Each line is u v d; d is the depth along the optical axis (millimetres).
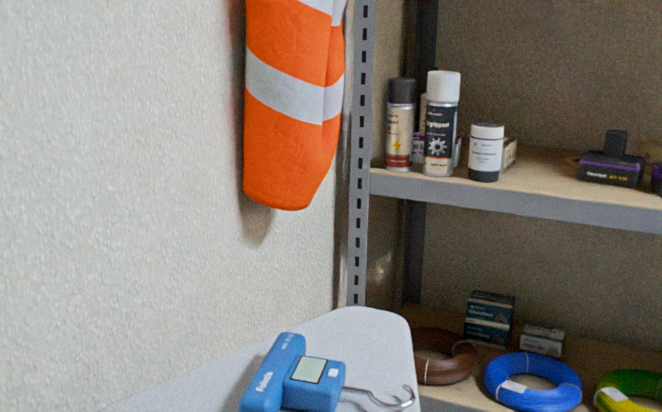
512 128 1542
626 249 1505
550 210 1141
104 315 750
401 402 667
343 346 771
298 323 1232
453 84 1189
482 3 1503
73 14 653
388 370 724
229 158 946
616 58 1421
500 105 1540
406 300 1735
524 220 1581
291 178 953
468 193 1191
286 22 864
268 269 1097
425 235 1690
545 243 1575
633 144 1448
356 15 1192
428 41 1554
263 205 1053
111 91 715
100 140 709
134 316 799
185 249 877
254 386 628
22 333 647
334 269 1358
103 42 695
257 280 1067
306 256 1226
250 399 610
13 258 625
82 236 704
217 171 922
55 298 680
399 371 722
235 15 912
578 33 1439
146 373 835
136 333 806
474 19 1518
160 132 799
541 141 1523
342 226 1368
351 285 1327
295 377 649
